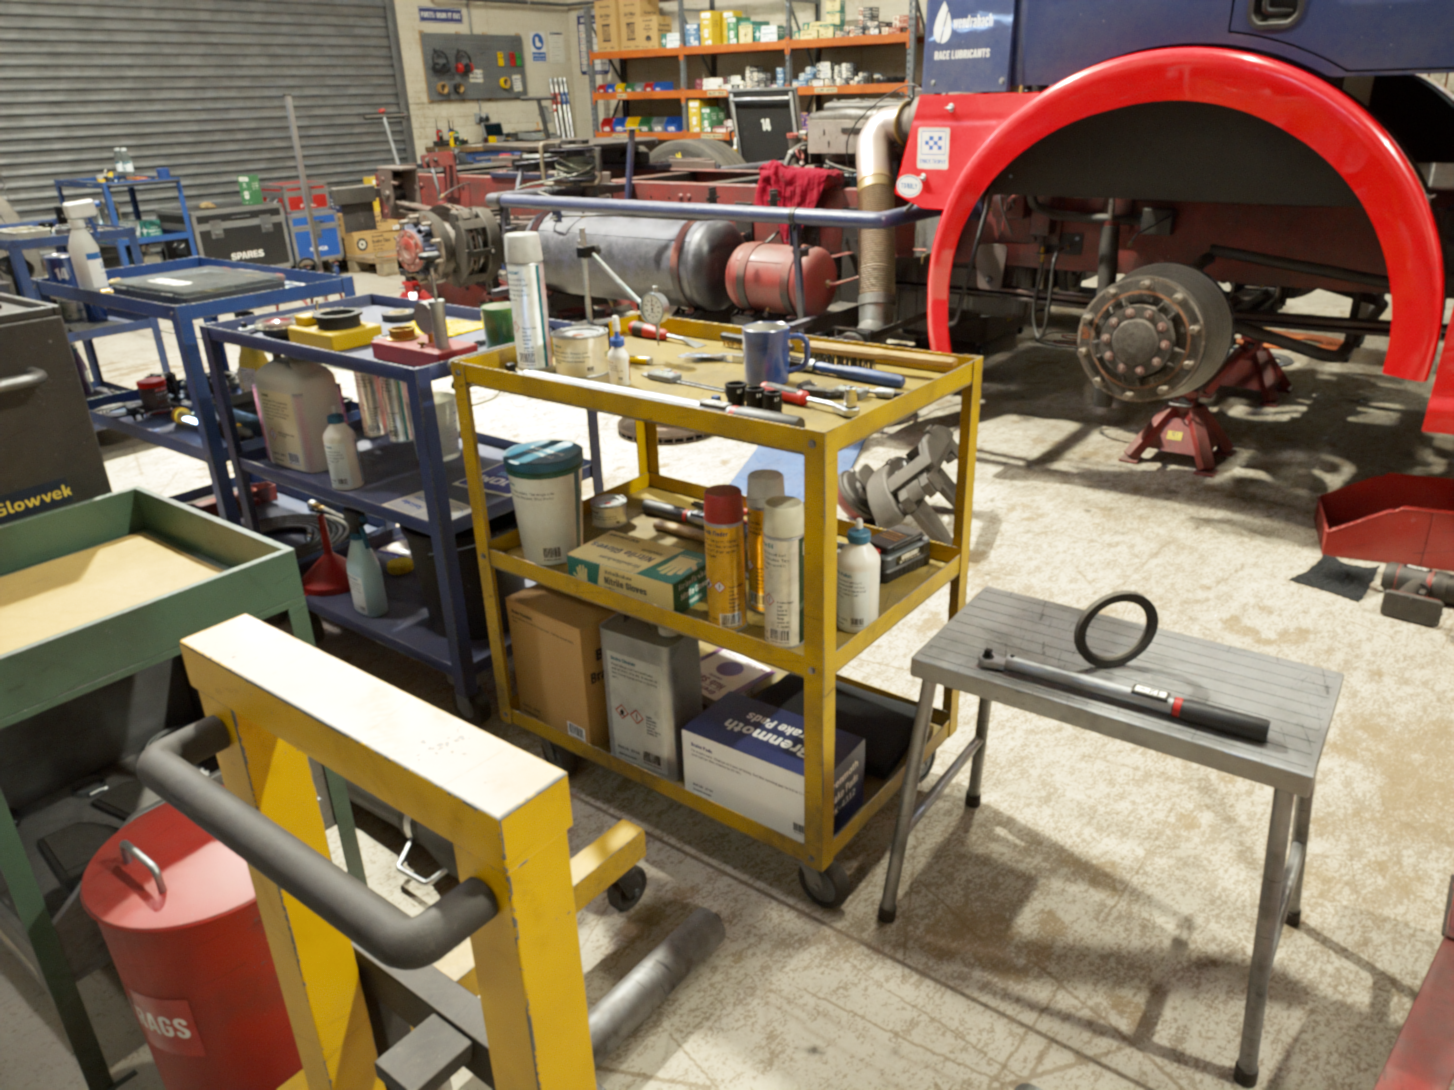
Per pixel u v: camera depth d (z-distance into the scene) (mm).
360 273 8611
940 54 3340
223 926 1245
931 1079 1477
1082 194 3386
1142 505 3447
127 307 2564
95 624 1337
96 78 7421
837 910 1786
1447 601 2721
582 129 10962
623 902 1780
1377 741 2194
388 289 7837
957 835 1956
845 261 4555
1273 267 3559
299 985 865
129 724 1888
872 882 1846
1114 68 2929
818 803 1635
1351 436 4043
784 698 2097
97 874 1296
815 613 1503
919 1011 1586
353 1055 919
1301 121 2707
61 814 1751
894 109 4242
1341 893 1790
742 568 1665
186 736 746
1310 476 3652
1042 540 3205
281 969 880
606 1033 1473
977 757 1967
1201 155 3137
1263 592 2842
